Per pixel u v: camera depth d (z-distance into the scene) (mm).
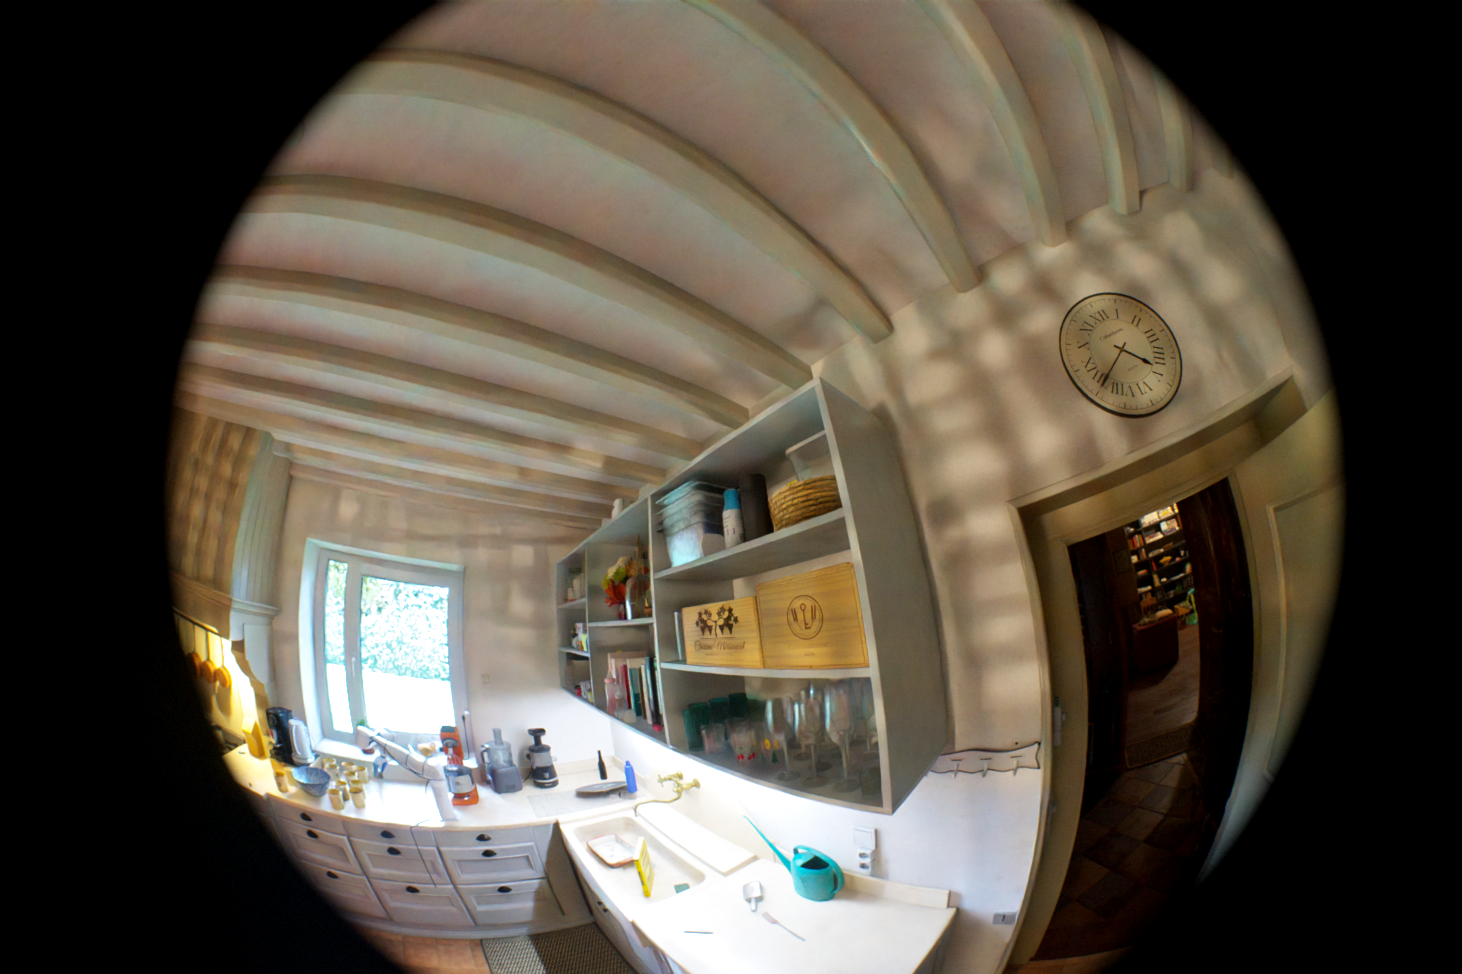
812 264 742
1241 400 203
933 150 461
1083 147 285
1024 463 677
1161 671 1890
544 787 1404
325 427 791
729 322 962
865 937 394
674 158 446
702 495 1056
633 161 434
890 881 586
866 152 476
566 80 249
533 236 539
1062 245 567
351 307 422
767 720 1106
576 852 870
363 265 381
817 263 740
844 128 438
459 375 921
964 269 732
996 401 742
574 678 1804
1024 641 606
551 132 352
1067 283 576
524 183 442
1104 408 512
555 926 658
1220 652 727
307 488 968
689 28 202
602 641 1585
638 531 1638
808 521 697
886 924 429
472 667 1594
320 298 319
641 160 436
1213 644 851
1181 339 337
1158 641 2095
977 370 786
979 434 771
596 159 450
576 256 623
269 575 577
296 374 477
